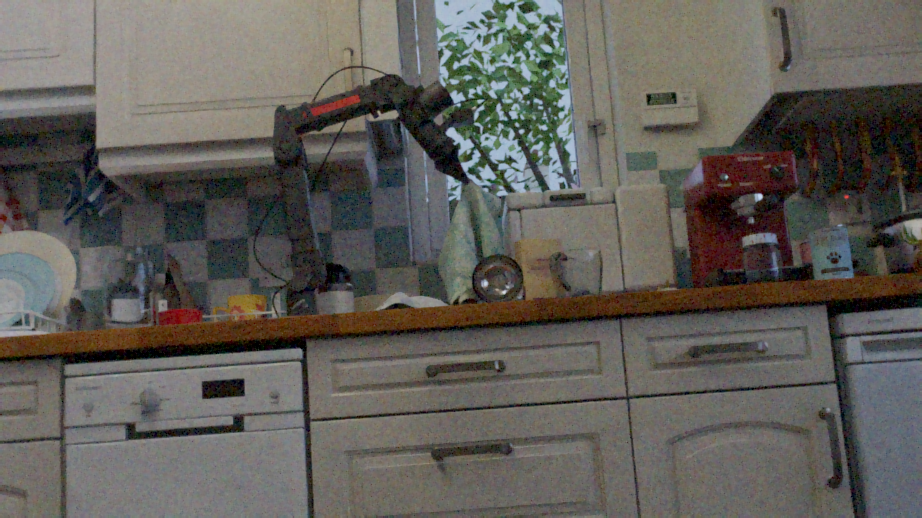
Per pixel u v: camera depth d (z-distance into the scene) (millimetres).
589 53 3068
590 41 3073
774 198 2238
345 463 2135
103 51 2581
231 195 2840
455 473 2131
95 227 2820
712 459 2143
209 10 2604
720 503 2127
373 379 2164
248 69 2577
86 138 2864
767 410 2162
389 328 2164
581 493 2127
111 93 2562
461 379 2169
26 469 2123
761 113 2634
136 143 2540
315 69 2579
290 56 2584
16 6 2600
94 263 2802
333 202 2840
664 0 2965
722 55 2916
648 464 2139
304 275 2319
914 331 2244
